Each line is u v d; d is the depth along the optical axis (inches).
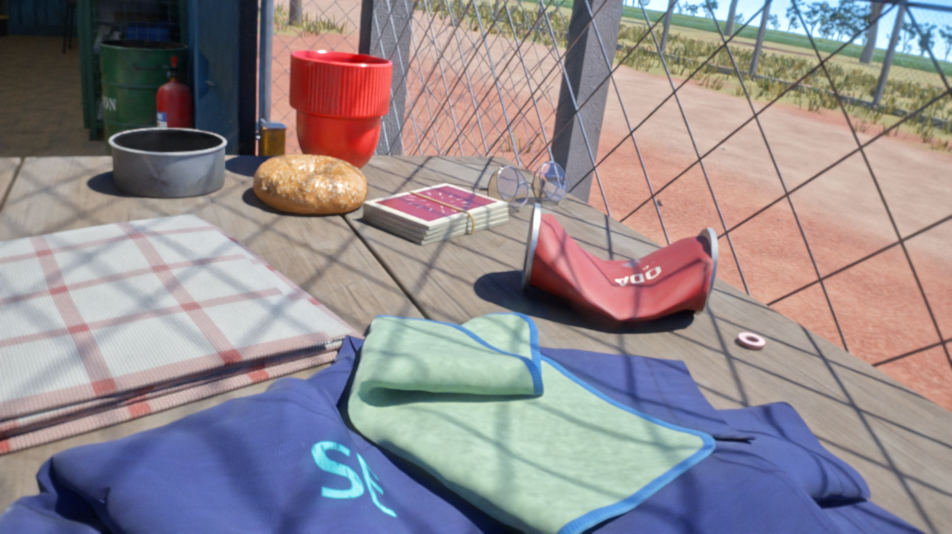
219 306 12.76
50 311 11.86
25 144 126.52
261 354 11.49
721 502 8.76
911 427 12.73
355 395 10.58
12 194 18.25
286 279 14.87
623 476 9.50
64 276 13.21
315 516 7.91
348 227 19.10
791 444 10.62
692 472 9.38
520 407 11.42
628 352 14.25
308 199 19.18
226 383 11.18
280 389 9.30
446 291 15.94
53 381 9.83
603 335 14.84
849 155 19.82
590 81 68.89
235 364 11.35
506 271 17.52
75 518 7.69
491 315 14.43
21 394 9.41
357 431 10.36
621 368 13.33
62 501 7.66
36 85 179.99
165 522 7.15
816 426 12.40
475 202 20.78
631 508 8.70
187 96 115.24
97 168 21.29
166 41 129.44
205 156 19.67
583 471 9.73
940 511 10.40
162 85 114.54
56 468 7.68
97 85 160.13
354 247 17.75
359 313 14.37
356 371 11.62
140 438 8.26
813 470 9.85
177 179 19.30
